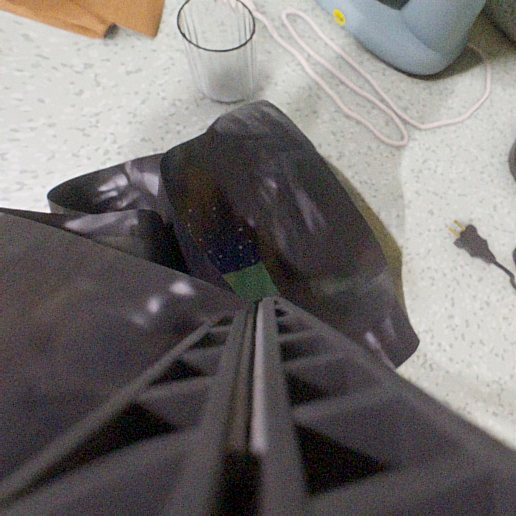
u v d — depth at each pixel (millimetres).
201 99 412
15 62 366
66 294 94
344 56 485
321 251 295
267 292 283
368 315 376
